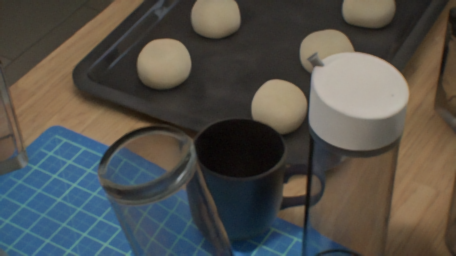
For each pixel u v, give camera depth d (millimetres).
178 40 1301
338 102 830
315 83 842
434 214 1071
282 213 1074
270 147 1028
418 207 1079
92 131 1173
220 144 1040
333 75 855
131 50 1282
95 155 1139
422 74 1246
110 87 1231
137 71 1254
